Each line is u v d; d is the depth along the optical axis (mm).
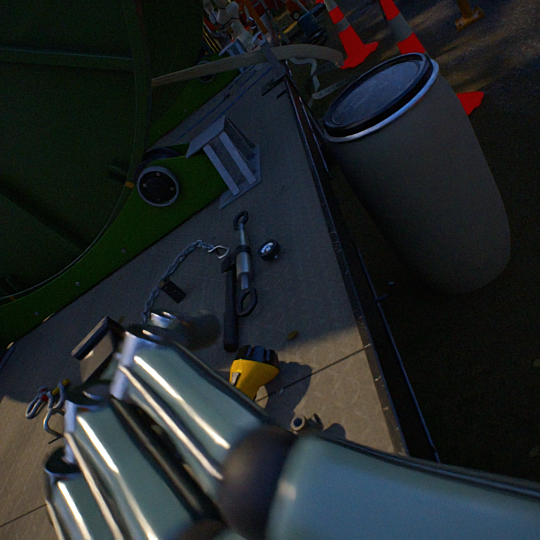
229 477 61
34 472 1097
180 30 3169
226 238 1356
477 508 53
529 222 1888
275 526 55
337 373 701
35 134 1568
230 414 71
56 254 1890
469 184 1497
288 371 775
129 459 89
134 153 1562
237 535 64
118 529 77
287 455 61
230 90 2975
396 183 1467
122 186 1659
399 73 1470
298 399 714
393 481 56
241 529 59
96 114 1536
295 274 975
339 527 53
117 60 1385
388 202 1546
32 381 1562
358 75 4406
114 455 91
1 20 1348
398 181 1459
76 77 1459
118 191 1722
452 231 1575
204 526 71
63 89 1480
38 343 1835
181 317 126
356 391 653
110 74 1459
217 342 983
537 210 1905
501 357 1556
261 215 1310
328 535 53
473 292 1821
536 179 2033
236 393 77
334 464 58
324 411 665
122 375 94
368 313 780
